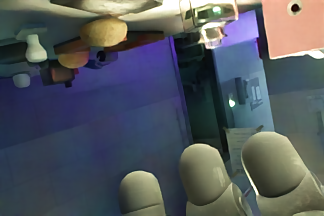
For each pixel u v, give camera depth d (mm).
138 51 2782
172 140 3061
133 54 2721
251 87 4980
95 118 2285
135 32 617
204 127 8137
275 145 87
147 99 2810
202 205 97
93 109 2279
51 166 1955
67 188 2031
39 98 1940
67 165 2049
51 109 1998
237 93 4531
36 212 1848
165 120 3002
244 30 5049
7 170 1739
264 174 86
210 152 102
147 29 635
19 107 1831
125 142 2514
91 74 2302
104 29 455
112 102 2445
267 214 83
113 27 459
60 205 1979
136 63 2740
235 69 4578
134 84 2686
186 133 3287
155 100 2907
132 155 2565
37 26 417
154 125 2851
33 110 1899
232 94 4307
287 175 83
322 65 1542
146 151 2717
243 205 96
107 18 460
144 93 2784
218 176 98
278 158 85
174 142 3085
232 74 4468
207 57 4043
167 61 3144
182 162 103
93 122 2265
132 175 104
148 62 2884
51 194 1936
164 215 100
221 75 4162
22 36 427
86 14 422
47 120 1967
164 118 2992
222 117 4071
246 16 5189
